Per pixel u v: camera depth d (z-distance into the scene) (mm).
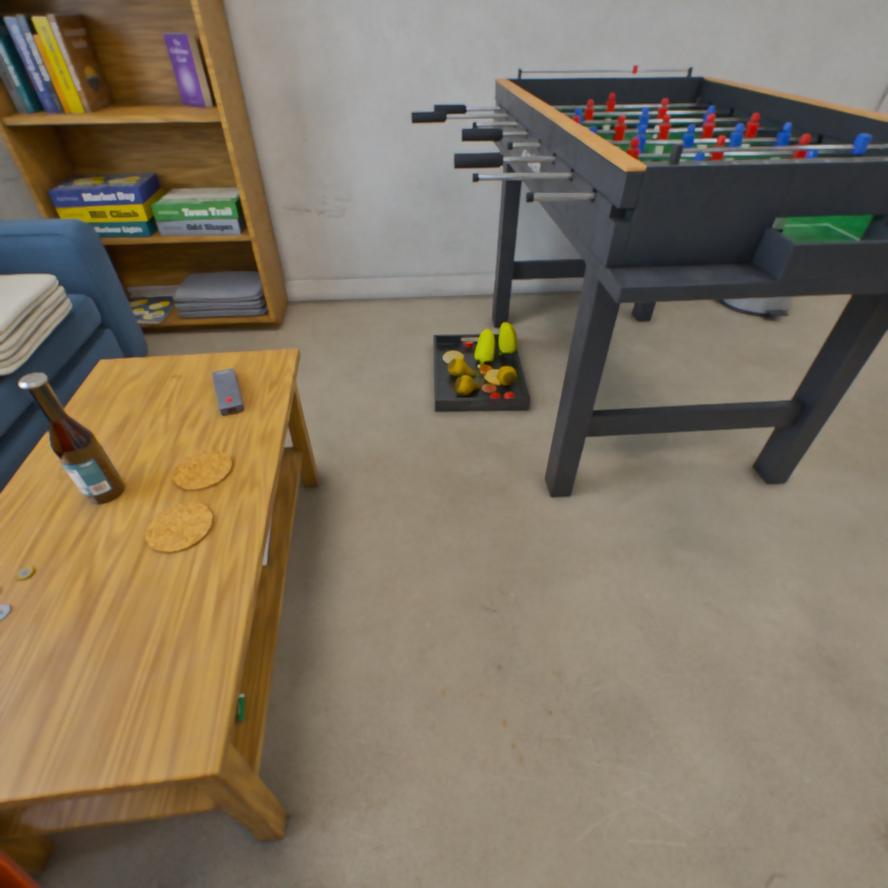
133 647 640
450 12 1703
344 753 925
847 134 1187
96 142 1862
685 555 1257
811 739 941
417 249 2231
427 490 1427
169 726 569
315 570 1225
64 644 643
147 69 1733
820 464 1505
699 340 2063
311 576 1212
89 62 1646
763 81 1910
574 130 984
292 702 993
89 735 562
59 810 740
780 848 820
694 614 1135
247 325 2141
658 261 868
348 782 891
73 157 1888
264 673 891
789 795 875
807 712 977
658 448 1560
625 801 869
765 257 848
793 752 925
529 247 2265
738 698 997
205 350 2010
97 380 1097
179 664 623
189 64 1654
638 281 825
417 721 966
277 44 1723
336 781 892
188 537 766
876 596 1169
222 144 1898
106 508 817
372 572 1221
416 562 1242
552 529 1320
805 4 1765
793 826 842
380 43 1744
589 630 1106
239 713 831
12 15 1554
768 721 965
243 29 1690
